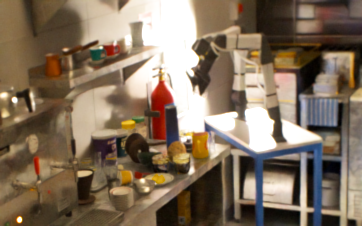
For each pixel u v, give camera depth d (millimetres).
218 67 5123
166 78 4403
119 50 3595
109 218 2946
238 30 4067
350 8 5269
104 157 3689
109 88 3895
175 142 3588
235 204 5435
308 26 5469
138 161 3699
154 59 4300
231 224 5461
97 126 3825
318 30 5436
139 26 3823
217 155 3727
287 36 5578
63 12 3473
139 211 3076
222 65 5181
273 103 3743
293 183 5200
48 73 3276
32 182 2798
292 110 4998
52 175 2907
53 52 3433
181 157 3474
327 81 4863
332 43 5408
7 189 2671
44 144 2842
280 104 5033
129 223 2993
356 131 4775
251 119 4173
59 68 3283
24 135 2729
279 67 5002
